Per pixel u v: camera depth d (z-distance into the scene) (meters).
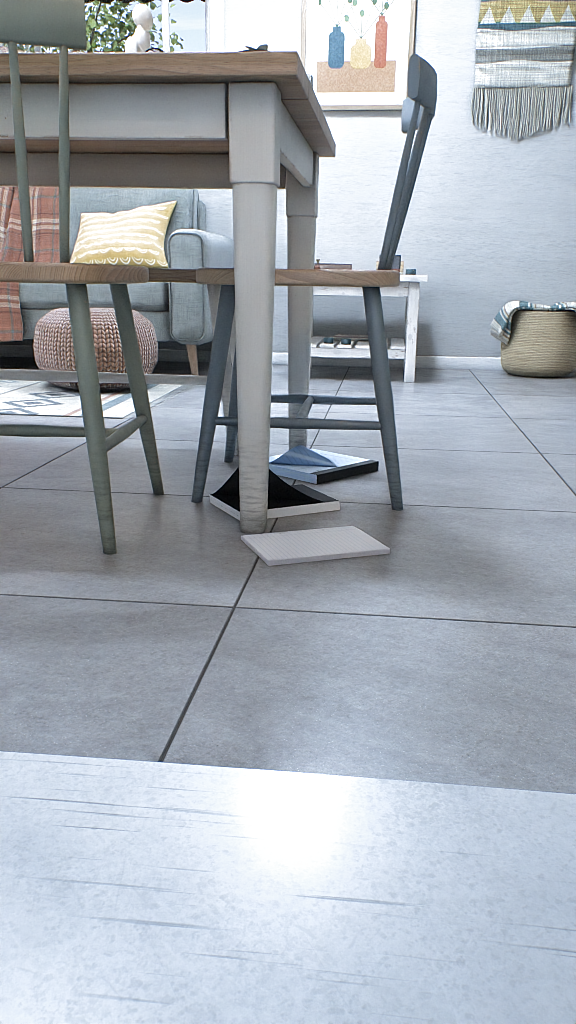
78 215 4.069
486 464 2.126
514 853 0.321
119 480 1.902
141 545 1.448
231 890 0.299
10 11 1.183
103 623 1.123
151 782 0.361
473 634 1.107
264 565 1.357
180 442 2.345
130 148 2.053
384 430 1.670
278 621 1.138
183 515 1.633
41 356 3.224
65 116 1.250
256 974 0.264
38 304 3.676
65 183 1.287
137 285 3.601
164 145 1.994
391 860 0.316
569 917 0.290
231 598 1.216
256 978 0.263
